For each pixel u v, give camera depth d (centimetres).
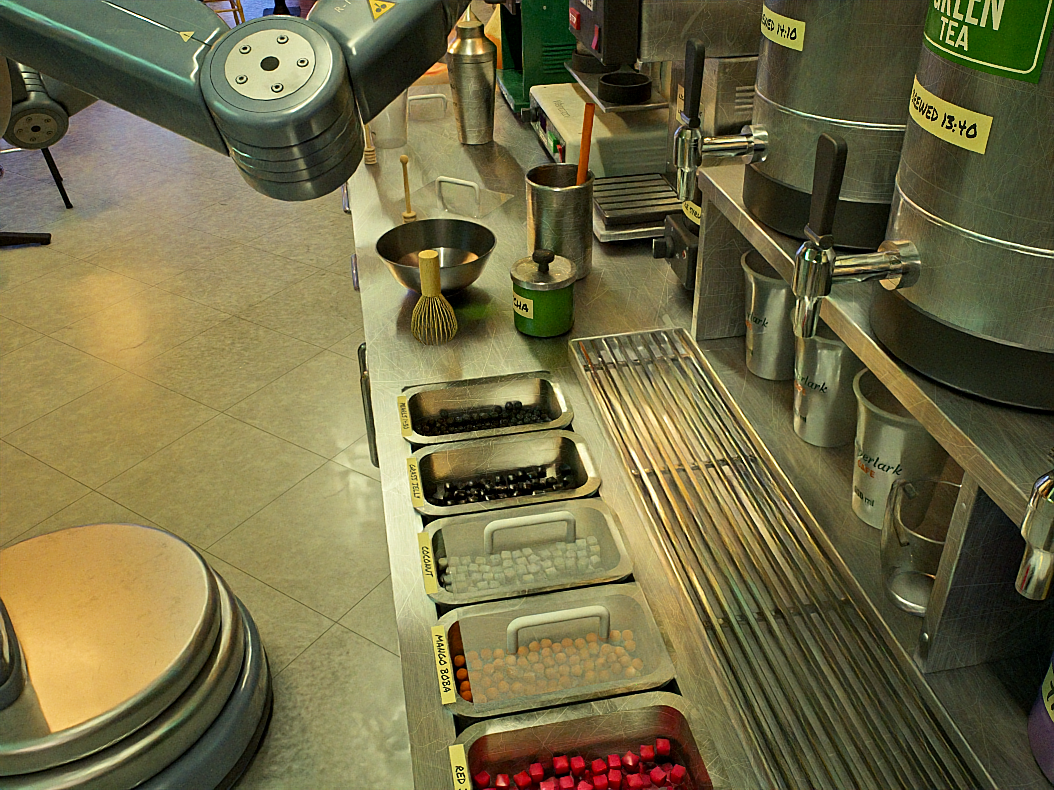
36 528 225.7
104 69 79.2
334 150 78.4
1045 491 42.8
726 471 90.7
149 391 274.6
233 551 217.7
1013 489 57.1
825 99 79.0
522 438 95.8
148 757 150.2
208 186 409.0
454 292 122.7
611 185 142.7
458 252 127.6
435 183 155.8
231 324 306.8
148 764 150.7
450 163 163.5
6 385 278.8
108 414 265.2
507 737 67.3
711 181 99.4
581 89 168.6
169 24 77.9
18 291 329.4
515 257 131.9
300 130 74.3
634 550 82.5
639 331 109.2
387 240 124.4
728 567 80.0
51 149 453.4
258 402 268.7
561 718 67.7
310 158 77.4
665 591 78.4
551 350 110.9
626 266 128.9
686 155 85.1
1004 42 54.6
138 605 164.8
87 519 228.0
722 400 97.3
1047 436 61.1
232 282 331.9
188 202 394.2
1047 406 62.3
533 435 96.2
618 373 102.4
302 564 213.7
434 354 110.6
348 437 253.8
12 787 143.6
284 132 73.9
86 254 353.7
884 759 62.7
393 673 187.5
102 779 146.4
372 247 135.6
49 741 142.7
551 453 97.0
